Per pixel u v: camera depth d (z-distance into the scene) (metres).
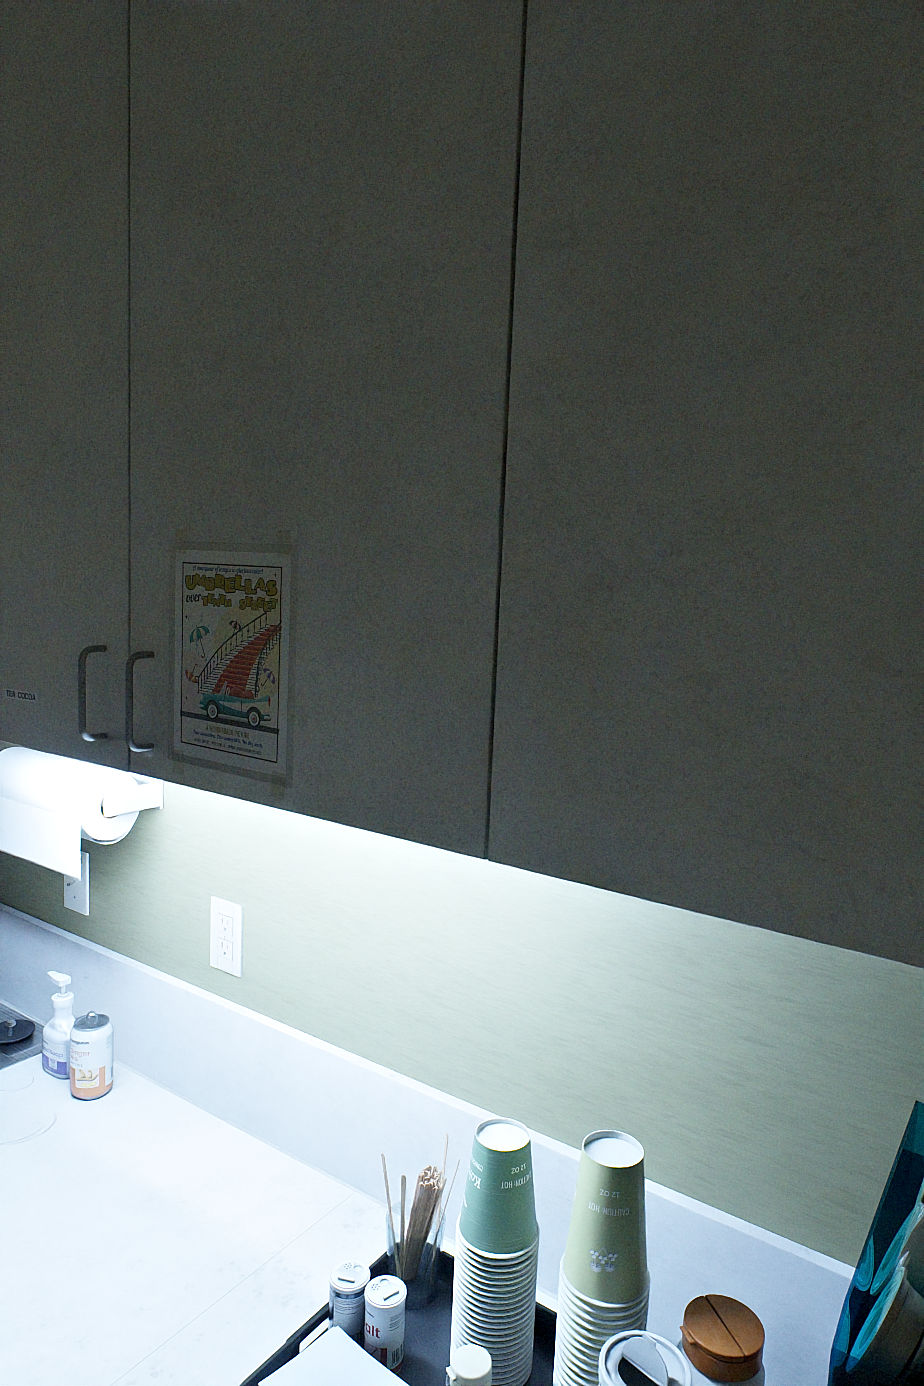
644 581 0.674
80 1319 1.047
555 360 0.702
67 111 1.017
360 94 0.788
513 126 0.707
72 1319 1.046
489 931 1.150
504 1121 1.005
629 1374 0.843
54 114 1.031
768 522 0.621
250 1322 1.053
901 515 0.574
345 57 0.794
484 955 1.157
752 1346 0.840
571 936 1.084
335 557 0.842
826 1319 0.926
